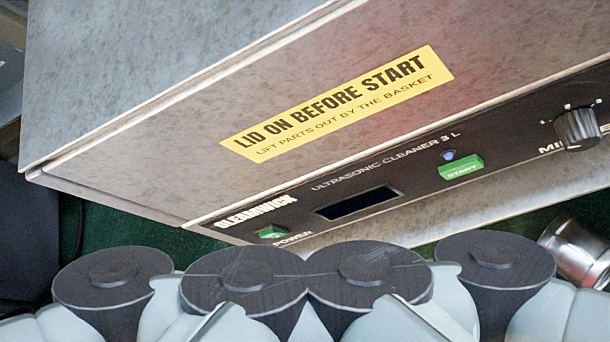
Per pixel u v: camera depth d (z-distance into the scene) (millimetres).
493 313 76
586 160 331
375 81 237
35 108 274
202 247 624
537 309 74
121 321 75
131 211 317
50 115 265
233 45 214
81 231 734
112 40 256
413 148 295
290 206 340
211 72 221
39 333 72
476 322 76
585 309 72
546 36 227
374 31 209
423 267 78
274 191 322
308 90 237
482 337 78
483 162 324
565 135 282
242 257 82
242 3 218
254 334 68
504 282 76
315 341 73
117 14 260
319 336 73
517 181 348
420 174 326
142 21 249
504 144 307
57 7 290
